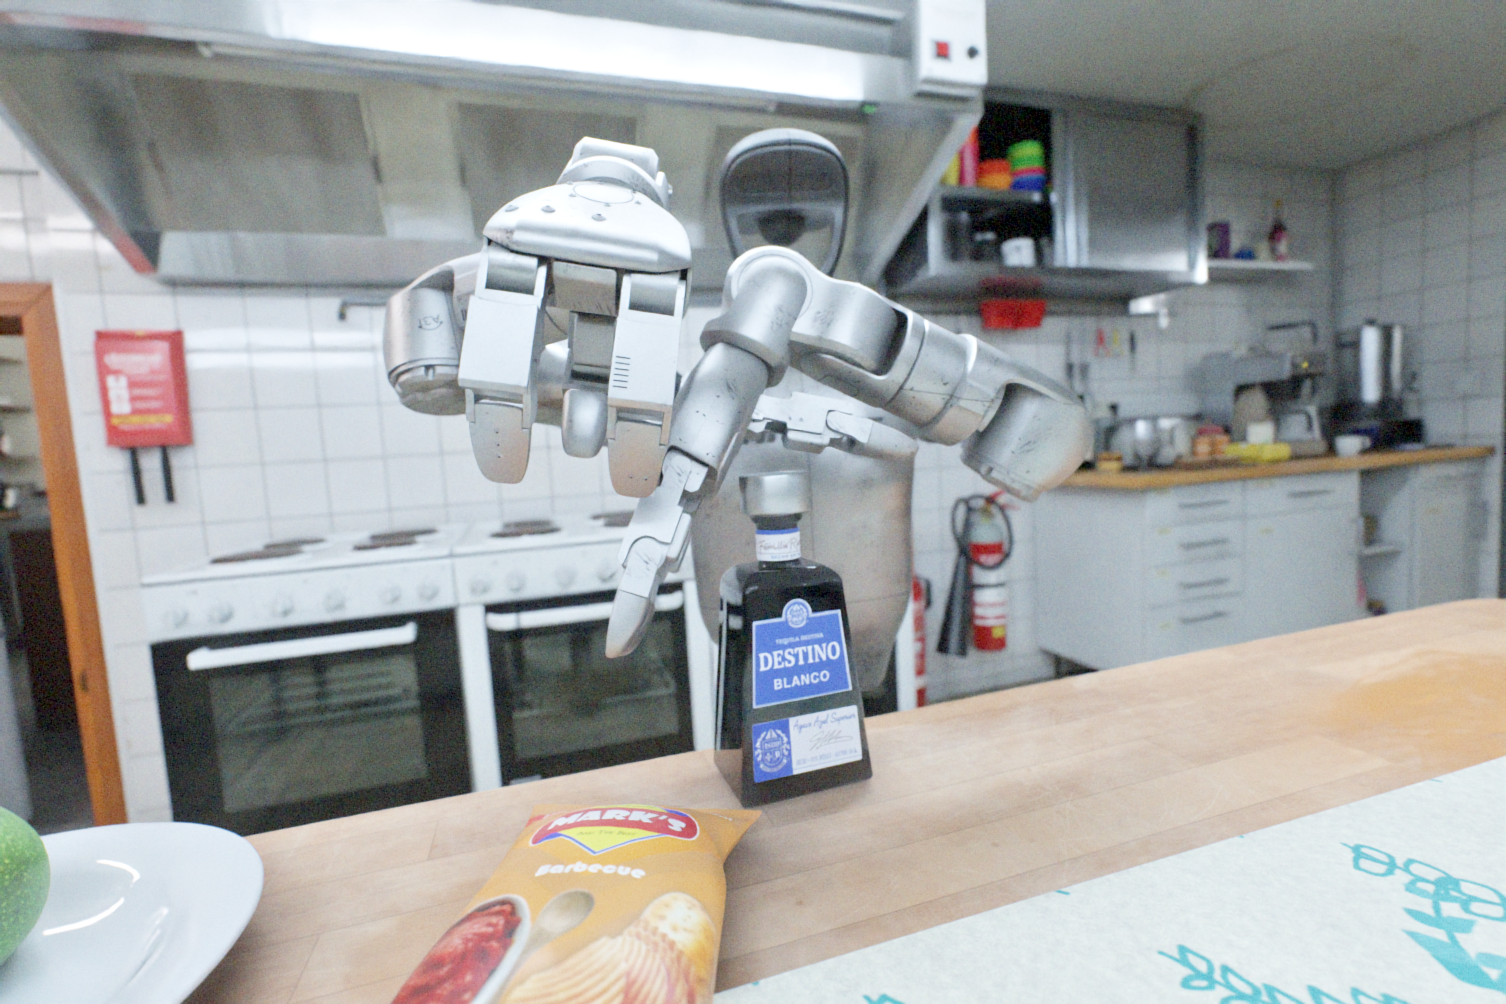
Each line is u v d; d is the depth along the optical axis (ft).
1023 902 0.938
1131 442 7.920
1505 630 1.977
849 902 0.977
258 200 5.993
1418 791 1.154
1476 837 1.023
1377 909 0.887
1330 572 8.686
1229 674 1.759
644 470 1.010
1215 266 9.444
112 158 5.518
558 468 7.511
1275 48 7.195
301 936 0.969
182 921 0.873
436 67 5.049
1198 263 8.618
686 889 0.808
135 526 6.367
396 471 7.016
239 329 6.522
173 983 0.751
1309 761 1.297
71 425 6.220
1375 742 1.356
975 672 9.362
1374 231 10.488
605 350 1.146
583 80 5.076
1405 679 1.654
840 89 5.558
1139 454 7.871
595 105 6.199
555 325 1.382
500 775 5.559
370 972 0.893
